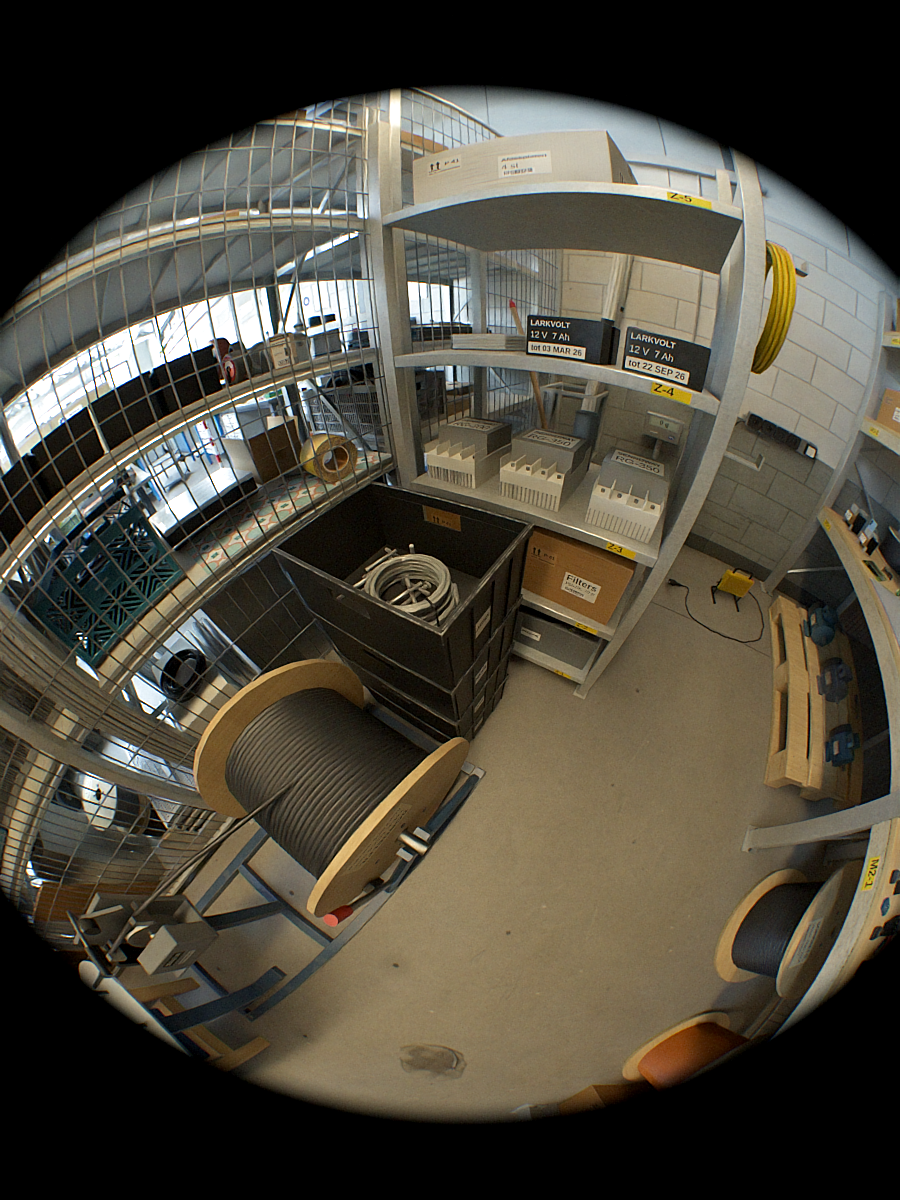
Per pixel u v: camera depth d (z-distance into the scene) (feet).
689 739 3.338
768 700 3.493
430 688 2.075
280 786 1.575
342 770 1.708
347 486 2.747
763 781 2.677
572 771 3.262
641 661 4.209
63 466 0.835
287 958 1.450
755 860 1.928
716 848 2.249
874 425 1.318
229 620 2.785
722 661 4.077
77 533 1.496
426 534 2.430
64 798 1.544
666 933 1.606
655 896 2.023
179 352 9.498
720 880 1.915
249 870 2.190
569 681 4.075
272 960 1.364
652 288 2.624
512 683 4.095
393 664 2.062
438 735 3.275
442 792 2.568
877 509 2.311
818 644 3.455
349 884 1.398
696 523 5.539
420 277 3.285
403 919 2.090
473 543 2.234
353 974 1.459
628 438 5.177
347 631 2.158
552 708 3.830
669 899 1.945
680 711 3.626
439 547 2.465
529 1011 1.087
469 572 2.498
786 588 4.904
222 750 1.673
